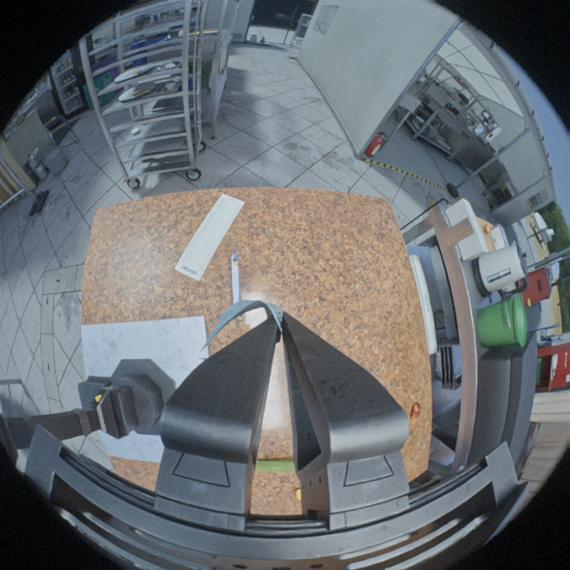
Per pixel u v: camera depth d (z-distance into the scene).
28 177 0.682
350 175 1.741
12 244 0.717
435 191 2.153
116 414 0.256
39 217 0.906
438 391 0.821
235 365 0.054
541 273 1.761
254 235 0.576
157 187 1.281
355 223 0.674
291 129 1.758
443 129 2.499
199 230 0.542
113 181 1.210
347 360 0.061
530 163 1.796
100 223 0.469
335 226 0.649
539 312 3.313
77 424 0.154
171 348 0.442
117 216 0.490
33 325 0.747
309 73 2.365
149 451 0.349
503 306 0.413
